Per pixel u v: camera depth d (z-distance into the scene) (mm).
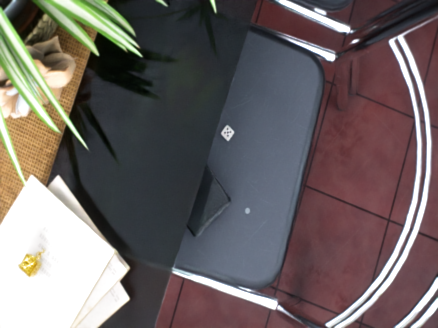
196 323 1783
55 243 960
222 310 1785
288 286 1787
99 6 893
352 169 1802
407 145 1805
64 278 958
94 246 958
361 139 1806
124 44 892
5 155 1054
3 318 960
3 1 966
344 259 1790
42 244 961
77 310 956
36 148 1054
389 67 1816
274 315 1783
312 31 1822
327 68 1816
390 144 1805
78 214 972
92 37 1062
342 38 1820
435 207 1796
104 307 997
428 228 1793
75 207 972
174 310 1785
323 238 1793
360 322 1781
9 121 1056
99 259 957
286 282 1788
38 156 1053
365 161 1803
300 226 1795
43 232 962
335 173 1802
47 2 855
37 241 962
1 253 963
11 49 878
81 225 960
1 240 964
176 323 1783
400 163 1802
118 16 934
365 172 1801
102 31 874
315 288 1786
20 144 1054
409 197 1797
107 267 968
